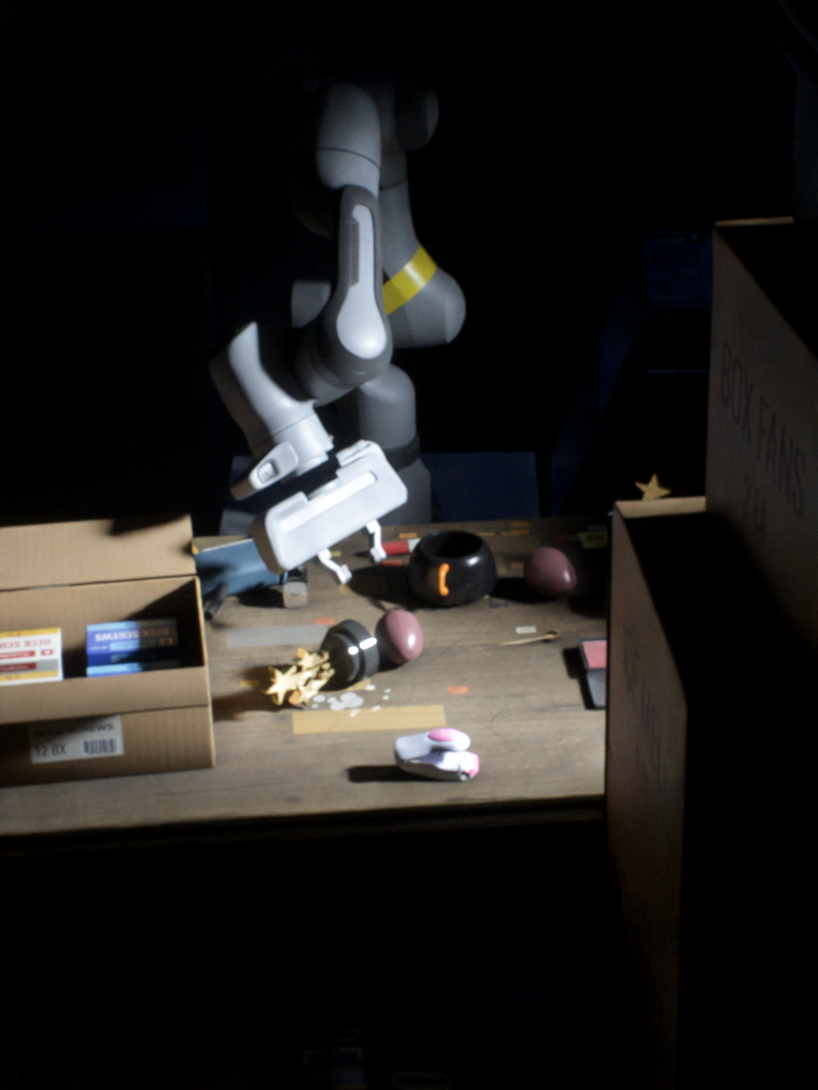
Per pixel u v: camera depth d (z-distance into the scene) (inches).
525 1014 99.59
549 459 183.43
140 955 145.39
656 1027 87.39
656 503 90.23
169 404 169.43
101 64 165.86
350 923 122.49
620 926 95.41
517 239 195.17
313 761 100.85
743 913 80.22
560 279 197.16
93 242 161.62
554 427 202.96
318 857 100.36
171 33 165.63
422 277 122.98
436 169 191.21
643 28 187.84
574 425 181.94
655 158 192.45
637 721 87.28
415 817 97.97
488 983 128.22
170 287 165.29
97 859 99.39
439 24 186.21
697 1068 82.84
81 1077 94.07
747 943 80.86
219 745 102.21
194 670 97.79
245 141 184.37
